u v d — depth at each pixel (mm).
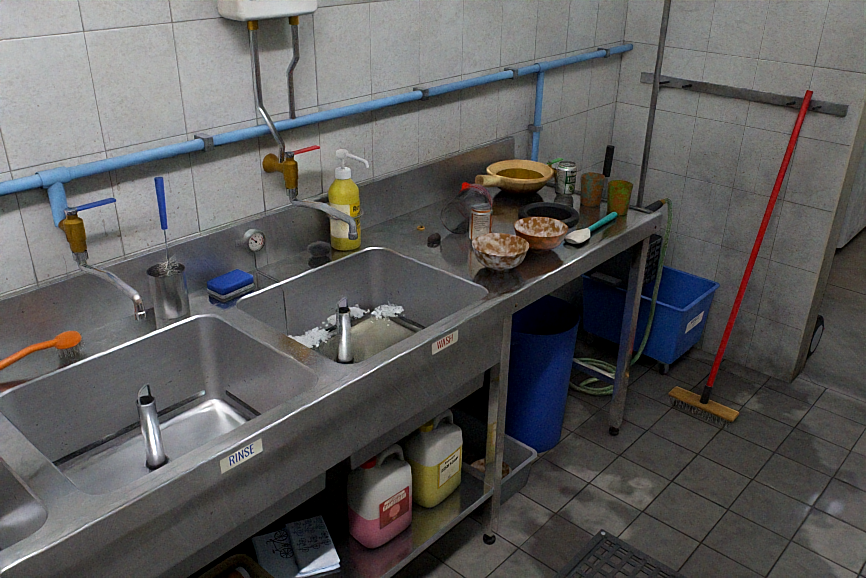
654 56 3105
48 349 1687
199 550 1492
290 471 1560
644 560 2297
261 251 2066
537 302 2773
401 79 2290
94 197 1699
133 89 1689
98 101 1640
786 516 2482
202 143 1804
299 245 2161
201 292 1942
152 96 1727
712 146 3064
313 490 1696
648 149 3017
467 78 2513
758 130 2923
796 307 3048
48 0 1505
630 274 2565
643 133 3247
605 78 3159
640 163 3302
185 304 1829
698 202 3182
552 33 2786
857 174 4140
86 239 1716
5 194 1516
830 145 2770
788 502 2540
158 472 1332
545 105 2896
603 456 2736
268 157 1998
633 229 2352
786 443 2819
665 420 2934
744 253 3120
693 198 3191
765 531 2421
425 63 2345
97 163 1636
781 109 2842
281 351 1695
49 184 1567
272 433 1452
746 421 2936
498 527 2416
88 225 1709
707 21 2919
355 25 2096
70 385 1643
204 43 1781
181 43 1739
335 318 2141
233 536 1552
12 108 1518
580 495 2554
